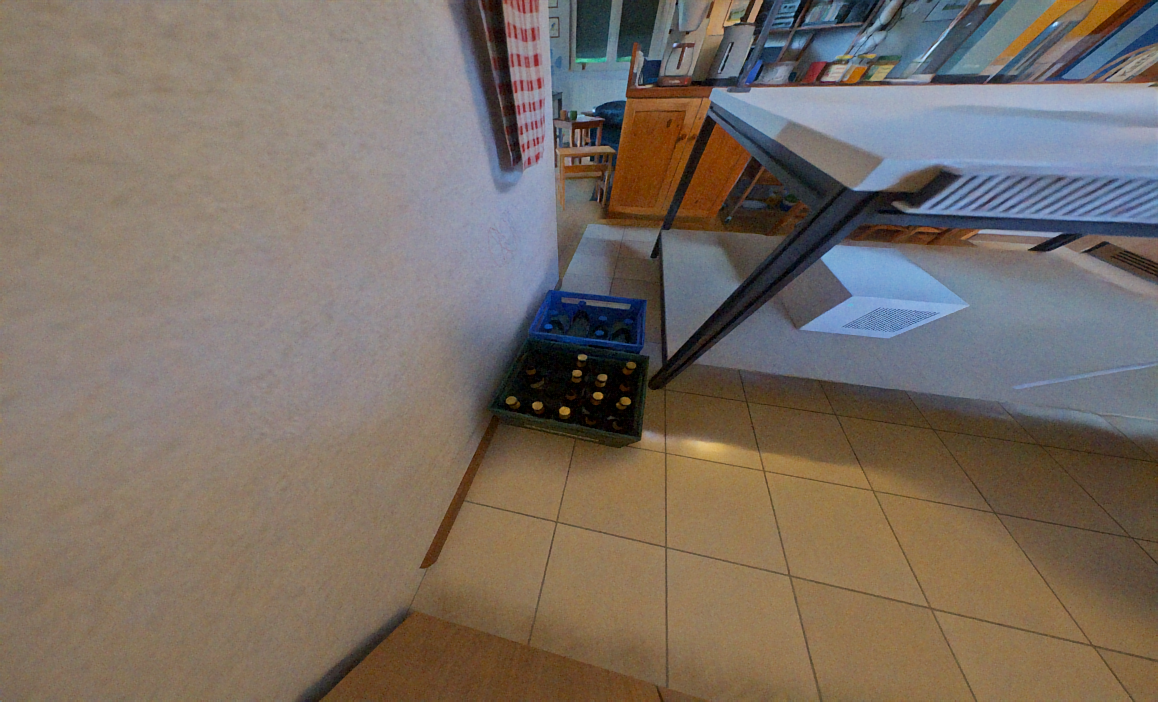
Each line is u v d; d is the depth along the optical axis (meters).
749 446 0.824
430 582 0.619
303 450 0.274
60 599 0.154
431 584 0.616
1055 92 0.625
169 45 0.147
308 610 0.327
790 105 0.534
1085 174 0.210
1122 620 0.559
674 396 0.953
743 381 0.992
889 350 0.815
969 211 0.249
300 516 0.288
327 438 0.298
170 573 0.198
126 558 0.175
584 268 1.562
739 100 0.644
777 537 0.666
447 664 0.410
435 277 0.415
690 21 1.119
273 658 0.296
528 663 0.445
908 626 0.558
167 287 0.166
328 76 0.221
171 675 0.212
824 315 0.801
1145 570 0.612
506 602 0.593
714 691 0.505
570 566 0.634
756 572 0.621
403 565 0.526
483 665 0.422
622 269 1.548
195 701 0.233
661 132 1.468
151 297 0.161
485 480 0.769
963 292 1.009
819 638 0.549
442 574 0.628
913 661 0.526
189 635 0.217
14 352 0.126
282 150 0.203
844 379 0.744
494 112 0.467
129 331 0.156
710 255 1.234
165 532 0.190
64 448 0.144
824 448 0.816
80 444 0.149
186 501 0.197
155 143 0.150
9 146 0.115
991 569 0.618
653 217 1.985
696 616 0.573
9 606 0.140
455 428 0.610
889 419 0.878
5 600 0.138
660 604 0.587
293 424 0.259
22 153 0.118
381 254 0.310
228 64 0.168
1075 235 1.130
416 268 0.371
